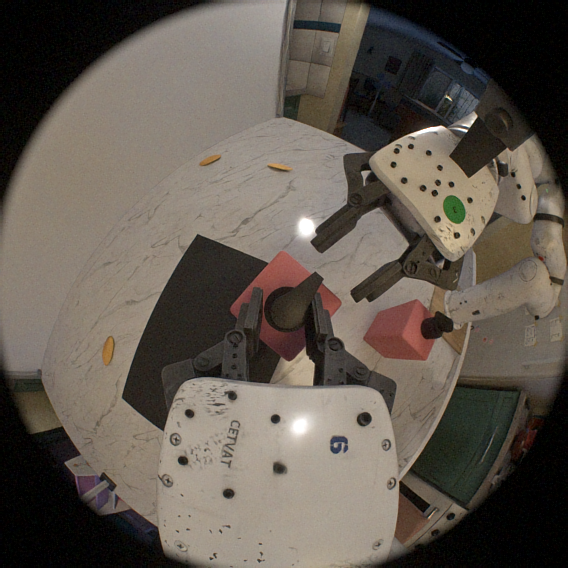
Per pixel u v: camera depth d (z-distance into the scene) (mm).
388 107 1911
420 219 91
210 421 50
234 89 353
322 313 111
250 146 508
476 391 508
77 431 163
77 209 226
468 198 69
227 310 334
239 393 63
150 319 311
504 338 451
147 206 401
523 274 132
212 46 156
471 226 73
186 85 235
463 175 68
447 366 330
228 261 364
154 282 338
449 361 334
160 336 304
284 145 522
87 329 278
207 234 383
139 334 300
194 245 370
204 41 127
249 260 369
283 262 159
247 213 409
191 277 347
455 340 344
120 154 252
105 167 237
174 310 323
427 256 94
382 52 1065
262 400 61
